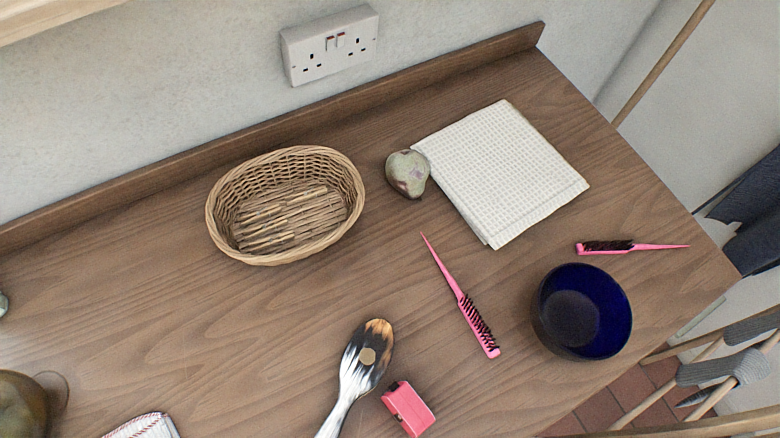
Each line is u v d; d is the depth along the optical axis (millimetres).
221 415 610
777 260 1060
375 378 607
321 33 646
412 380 639
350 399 593
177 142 733
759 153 1040
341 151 832
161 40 569
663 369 1522
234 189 735
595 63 1255
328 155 745
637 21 1166
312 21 659
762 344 830
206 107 701
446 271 709
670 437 748
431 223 763
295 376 639
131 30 537
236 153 798
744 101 1029
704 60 1088
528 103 901
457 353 659
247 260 643
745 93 1019
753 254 1026
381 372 611
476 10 819
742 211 1134
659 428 792
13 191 641
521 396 630
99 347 648
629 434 869
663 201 796
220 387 628
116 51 549
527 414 618
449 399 627
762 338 1194
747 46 969
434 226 761
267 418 610
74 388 618
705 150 1184
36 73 516
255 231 736
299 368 644
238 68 669
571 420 1441
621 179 817
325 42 661
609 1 1012
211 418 607
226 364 644
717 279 721
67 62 527
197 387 627
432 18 782
